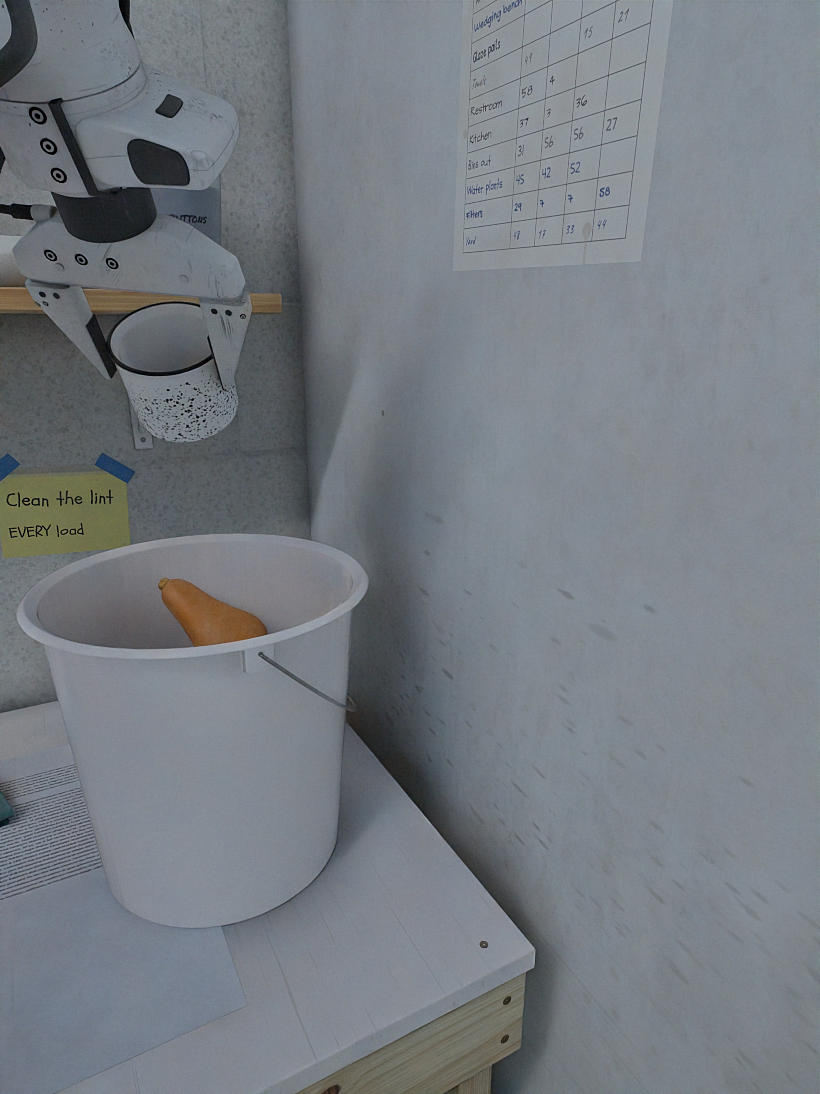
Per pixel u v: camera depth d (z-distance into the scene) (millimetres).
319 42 770
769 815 401
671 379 417
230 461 946
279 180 879
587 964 577
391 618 821
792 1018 408
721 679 416
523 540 570
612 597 488
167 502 921
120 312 674
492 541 610
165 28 781
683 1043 491
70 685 505
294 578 705
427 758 789
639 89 407
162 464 905
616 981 546
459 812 739
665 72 392
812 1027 397
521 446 554
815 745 370
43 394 820
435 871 627
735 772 417
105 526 891
